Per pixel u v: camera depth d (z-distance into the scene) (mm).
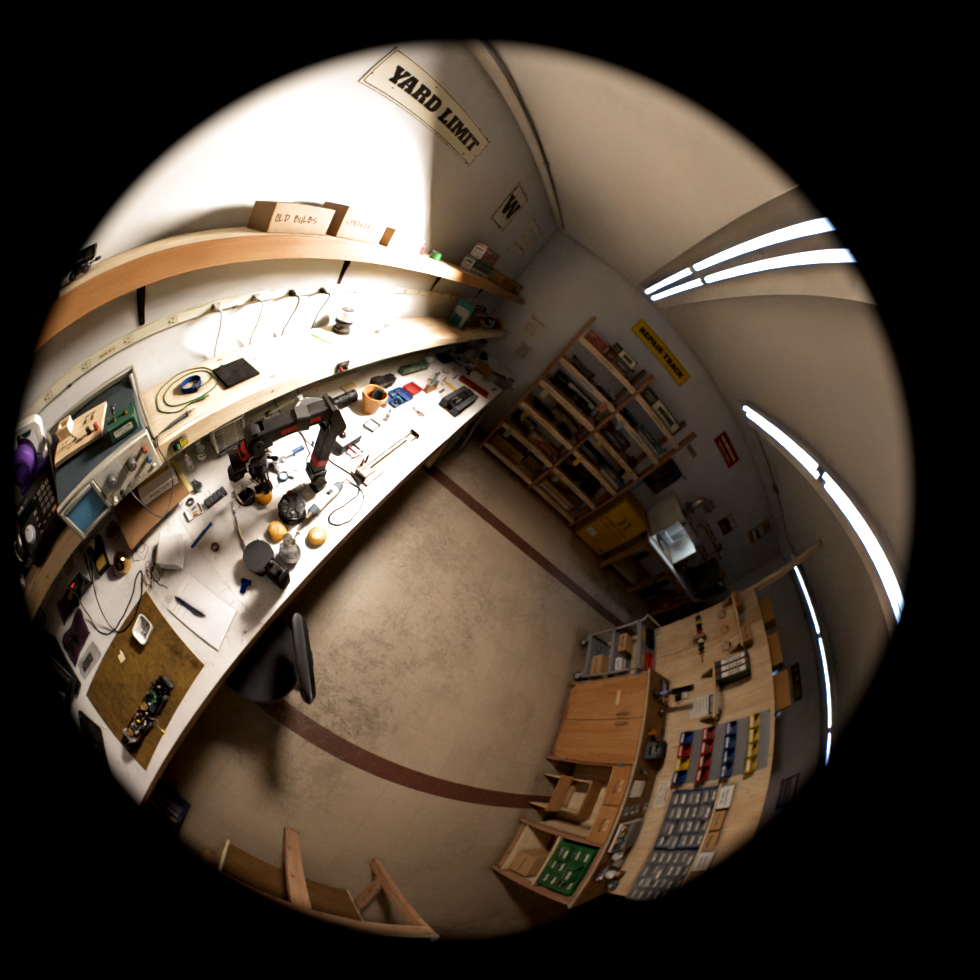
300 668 597
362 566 1750
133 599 296
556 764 1381
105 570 232
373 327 1130
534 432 2991
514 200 978
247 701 805
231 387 529
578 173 580
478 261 1214
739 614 1226
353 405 1311
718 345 1198
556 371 2786
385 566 1848
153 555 420
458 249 1186
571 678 2053
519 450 3542
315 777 704
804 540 1037
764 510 2175
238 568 623
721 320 884
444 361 2207
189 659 358
